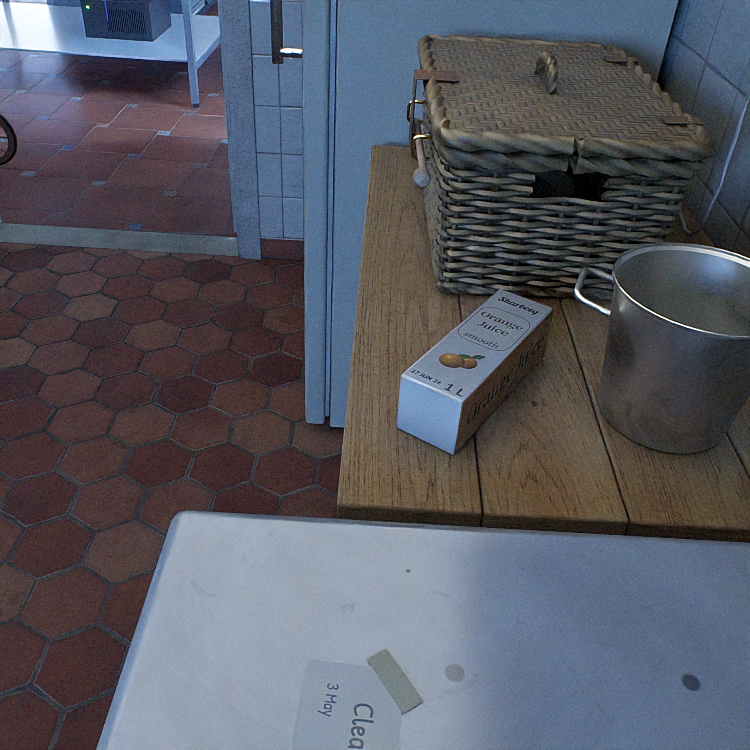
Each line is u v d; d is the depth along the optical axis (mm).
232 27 2206
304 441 1923
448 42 1184
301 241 2634
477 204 902
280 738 457
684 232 1174
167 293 2459
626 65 1127
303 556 568
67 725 1309
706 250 780
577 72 1082
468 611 537
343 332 1738
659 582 566
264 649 504
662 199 900
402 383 729
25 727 1302
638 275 785
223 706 471
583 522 684
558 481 718
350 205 1546
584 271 769
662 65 1430
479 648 513
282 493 1774
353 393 809
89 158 3326
